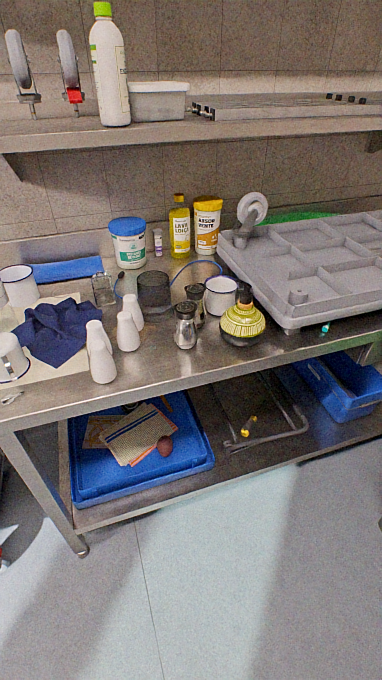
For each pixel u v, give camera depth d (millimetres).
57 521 988
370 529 1273
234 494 1380
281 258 1001
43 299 948
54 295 964
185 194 1117
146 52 853
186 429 1329
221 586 1137
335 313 802
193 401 1451
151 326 851
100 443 1269
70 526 1032
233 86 962
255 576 1159
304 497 1370
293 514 1318
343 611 1081
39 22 758
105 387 696
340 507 1338
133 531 1272
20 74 677
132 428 1298
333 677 962
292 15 898
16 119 850
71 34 788
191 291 775
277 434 1274
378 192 1357
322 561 1193
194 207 1072
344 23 948
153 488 1158
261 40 913
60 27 774
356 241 1077
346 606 1091
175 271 1070
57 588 1131
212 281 894
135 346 773
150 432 1286
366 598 1107
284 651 1007
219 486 1189
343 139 1168
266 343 802
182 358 762
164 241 1173
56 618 1069
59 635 1036
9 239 1024
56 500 928
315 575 1160
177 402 1433
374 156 1248
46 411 652
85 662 988
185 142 1017
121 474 1183
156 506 1131
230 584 1141
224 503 1352
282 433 1280
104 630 1046
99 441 1275
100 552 1216
